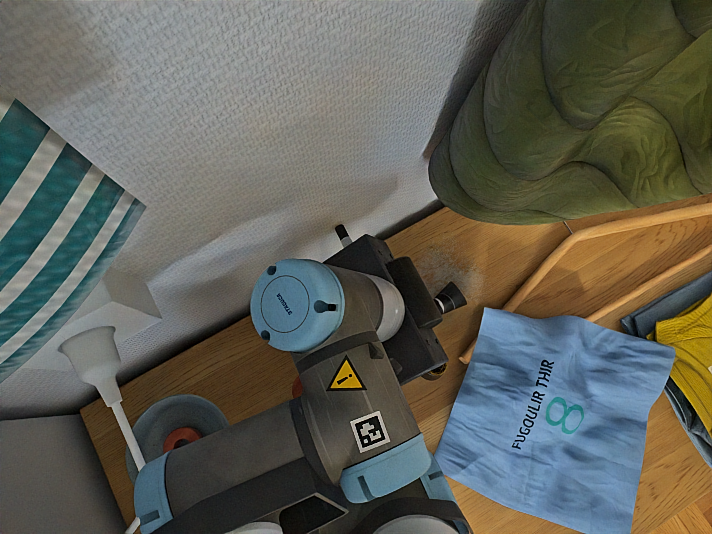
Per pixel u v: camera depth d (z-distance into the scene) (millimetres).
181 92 241
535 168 333
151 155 271
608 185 400
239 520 275
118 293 343
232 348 617
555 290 634
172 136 267
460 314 626
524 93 277
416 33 301
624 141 357
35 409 560
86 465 580
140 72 217
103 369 346
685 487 573
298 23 241
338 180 437
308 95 299
